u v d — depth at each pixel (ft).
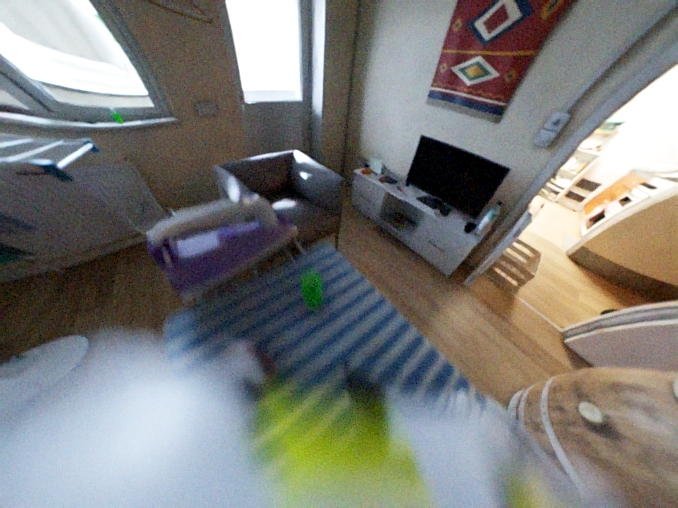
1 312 3.242
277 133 6.528
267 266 4.844
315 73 5.570
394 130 5.720
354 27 4.888
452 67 3.673
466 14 3.071
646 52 2.201
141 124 3.472
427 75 4.208
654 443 1.505
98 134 3.214
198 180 5.119
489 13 2.870
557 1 2.418
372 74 5.355
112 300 3.605
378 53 4.865
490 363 3.499
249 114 5.512
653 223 4.796
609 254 5.555
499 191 4.142
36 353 2.730
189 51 3.310
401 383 0.826
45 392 2.489
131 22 2.779
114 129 3.256
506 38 2.840
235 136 5.043
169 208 4.822
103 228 3.946
